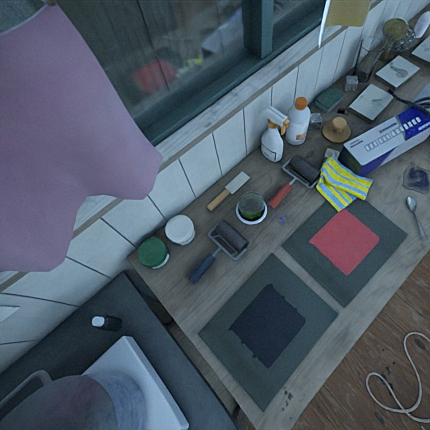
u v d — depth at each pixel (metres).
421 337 1.607
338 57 1.132
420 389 1.507
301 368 0.797
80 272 0.834
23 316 0.785
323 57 1.047
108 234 0.815
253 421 0.752
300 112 0.986
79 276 0.842
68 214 0.592
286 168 1.077
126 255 0.952
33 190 0.509
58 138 0.440
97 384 0.627
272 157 1.066
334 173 1.036
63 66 0.370
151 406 0.762
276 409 0.760
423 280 1.735
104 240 0.819
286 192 0.999
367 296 0.872
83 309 0.943
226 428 0.796
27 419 0.610
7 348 0.832
